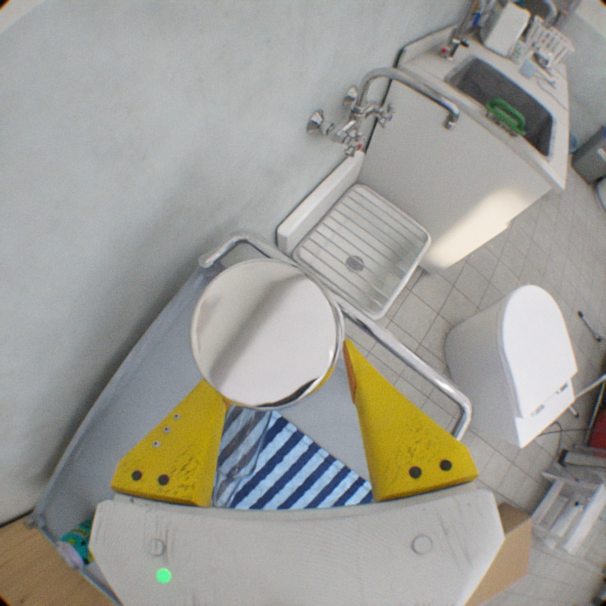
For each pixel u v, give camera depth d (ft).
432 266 4.481
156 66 0.629
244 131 1.286
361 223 4.091
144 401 1.310
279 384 0.226
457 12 2.011
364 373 0.413
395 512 0.215
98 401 1.218
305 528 0.208
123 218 1.002
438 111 2.205
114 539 0.177
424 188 3.238
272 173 1.875
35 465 1.176
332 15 0.995
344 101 1.878
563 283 4.951
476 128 2.073
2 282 0.596
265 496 1.231
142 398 1.312
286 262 0.243
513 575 2.642
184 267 1.723
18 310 0.715
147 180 0.984
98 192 0.802
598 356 4.608
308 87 1.409
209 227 1.673
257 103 1.191
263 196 2.014
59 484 1.115
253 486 1.240
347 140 1.738
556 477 3.473
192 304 1.447
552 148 1.959
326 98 1.669
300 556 0.184
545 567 3.270
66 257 0.834
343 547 0.189
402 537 0.190
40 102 0.400
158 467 0.269
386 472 0.264
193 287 1.430
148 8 0.431
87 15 0.317
